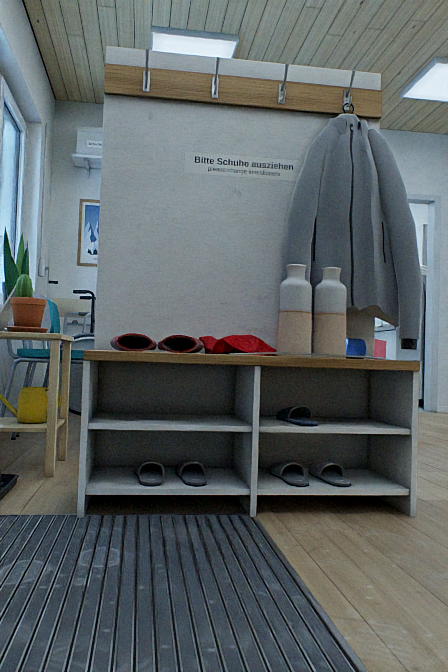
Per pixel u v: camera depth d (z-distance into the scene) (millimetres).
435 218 5911
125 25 4181
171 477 1847
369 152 2034
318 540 1507
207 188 2077
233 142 2095
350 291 2007
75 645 922
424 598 1153
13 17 3709
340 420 1996
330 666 887
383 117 5593
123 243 2032
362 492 1767
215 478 1854
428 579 1257
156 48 4395
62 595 1112
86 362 1660
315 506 1862
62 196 5434
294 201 1989
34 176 4821
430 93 4975
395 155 5885
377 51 4417
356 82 2164
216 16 4035
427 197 5907
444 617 1069
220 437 2056
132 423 1702
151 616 1035
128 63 2053
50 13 4065
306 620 1039
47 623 993
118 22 4146
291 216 1983
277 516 1727
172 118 2068
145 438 2021
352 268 2005
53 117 5396
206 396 2054
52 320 3782
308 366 1736
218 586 1186
